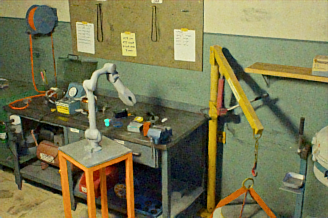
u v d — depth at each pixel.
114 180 3.593
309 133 2.983
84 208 3.603
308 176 3.080
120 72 3.750
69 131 3.296
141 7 3.415
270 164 3.217
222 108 3.112
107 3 3.587
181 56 3.345
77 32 3.865
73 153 2.719
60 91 3.603
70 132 3.293
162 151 2.860
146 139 2.898
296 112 2.990
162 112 3.430
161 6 3.312
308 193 3.119
